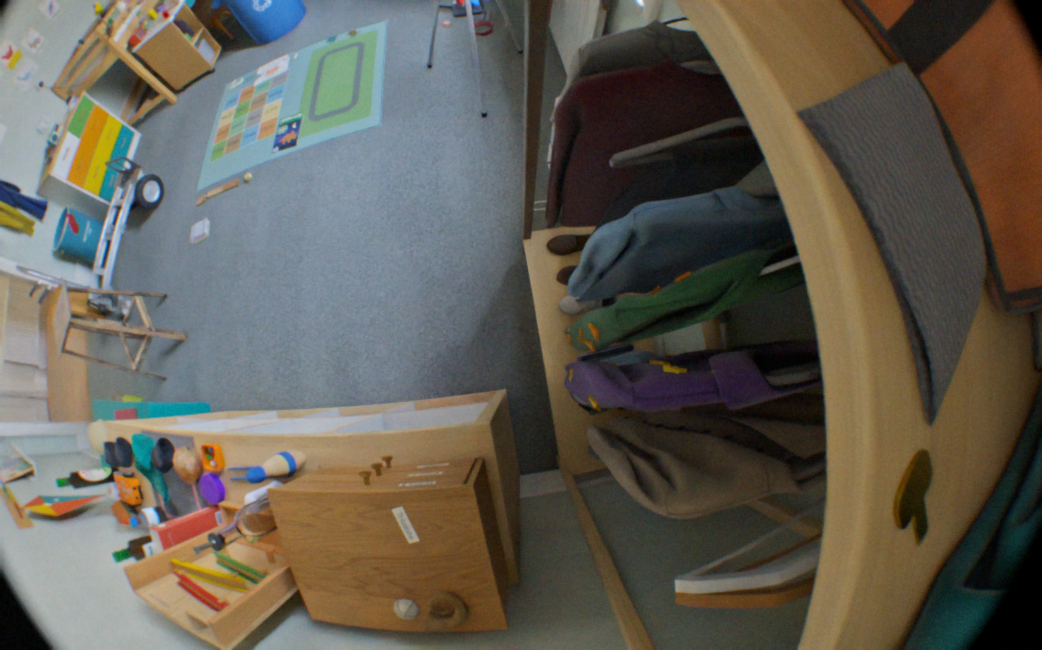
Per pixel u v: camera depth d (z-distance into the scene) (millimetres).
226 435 627
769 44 70
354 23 1854
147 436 613
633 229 366
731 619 317
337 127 1655
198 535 469
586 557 655
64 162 995
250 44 1915
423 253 1503
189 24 1466
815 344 315
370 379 1404
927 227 55
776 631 244
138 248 1593
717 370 305
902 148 60
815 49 71
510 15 1800
